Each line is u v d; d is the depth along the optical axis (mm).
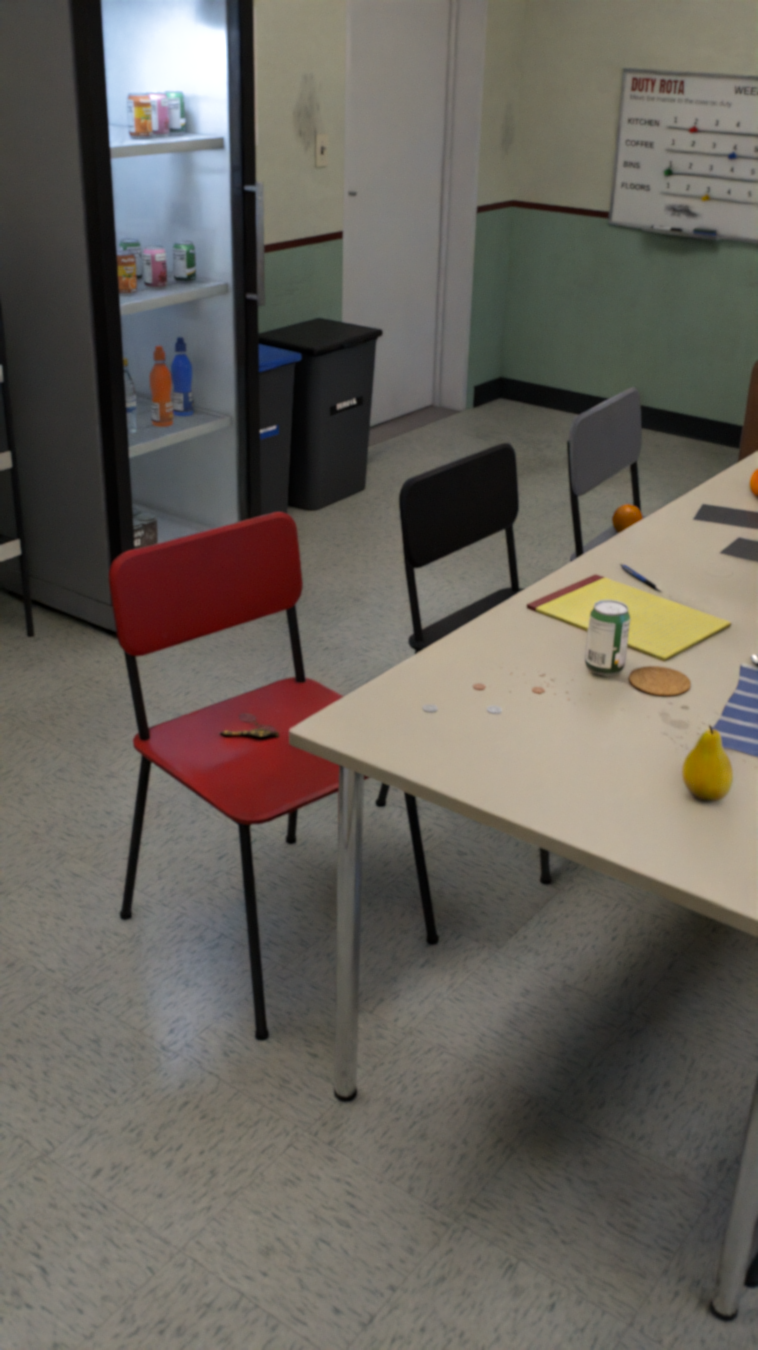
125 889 2735
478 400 6307
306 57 4712
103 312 3492
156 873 2921
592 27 5564
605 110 5655
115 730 3477
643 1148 2258
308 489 4935
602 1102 2349
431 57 5538
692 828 1794
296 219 4914
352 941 2179
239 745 2534
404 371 6033
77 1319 1940
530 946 2730
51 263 3545
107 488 3729
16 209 3552
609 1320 1962
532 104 5840
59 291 3564
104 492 3755
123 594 2440
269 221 4801
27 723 3497
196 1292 1985
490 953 2707
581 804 1840
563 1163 2224
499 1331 1941
